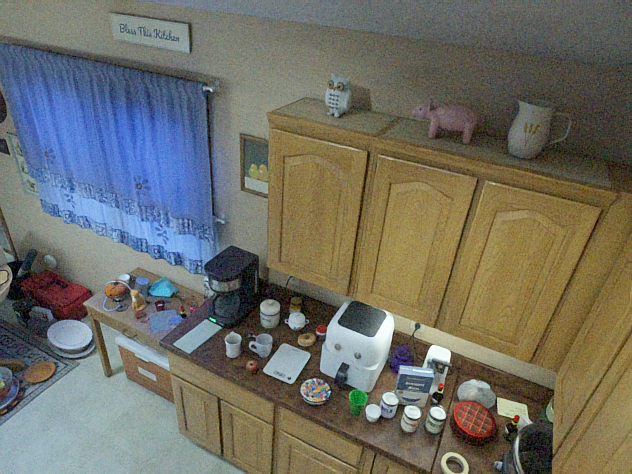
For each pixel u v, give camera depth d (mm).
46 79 2578
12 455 2603
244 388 2140
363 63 1790
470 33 1430
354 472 2031
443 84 1688
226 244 2645
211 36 2052
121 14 2210
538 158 1506
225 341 2179
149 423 2861
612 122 1495
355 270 1898
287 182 1832
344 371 1999
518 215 1463
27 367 3151
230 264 2296
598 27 1107
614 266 1358
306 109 1804
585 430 1175
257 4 1691
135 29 2210
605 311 1309
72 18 2393
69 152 2787
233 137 2260
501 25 1274
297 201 1847
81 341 3292
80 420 2838
